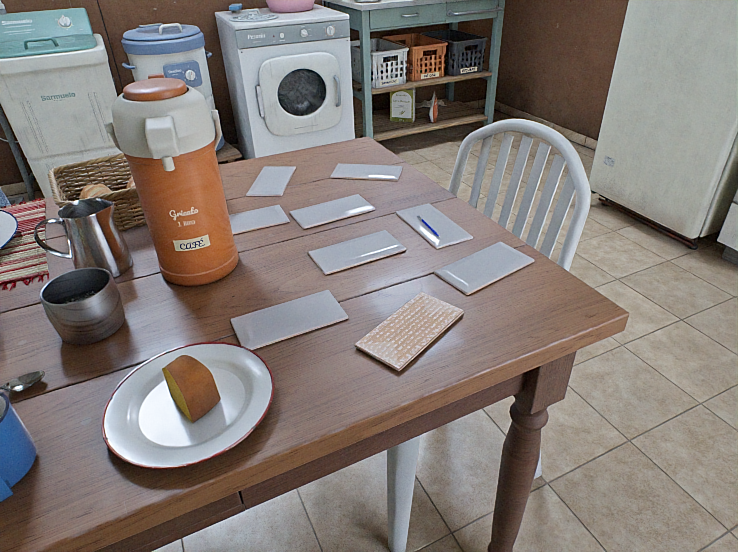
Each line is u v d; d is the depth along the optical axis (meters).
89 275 0.729
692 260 2.221
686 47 1.983
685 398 1.588
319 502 1.337
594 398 1.599
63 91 2.351
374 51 3.299
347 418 0.581
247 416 0.572
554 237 1.050
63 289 0.719
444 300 0.758
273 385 0.604
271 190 1.076
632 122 2.283
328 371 0.643
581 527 1.262
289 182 1.124
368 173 1.135
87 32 2.606
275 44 2.631
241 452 0.547
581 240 2.385
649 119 2.205
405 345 0.669
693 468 1.387
